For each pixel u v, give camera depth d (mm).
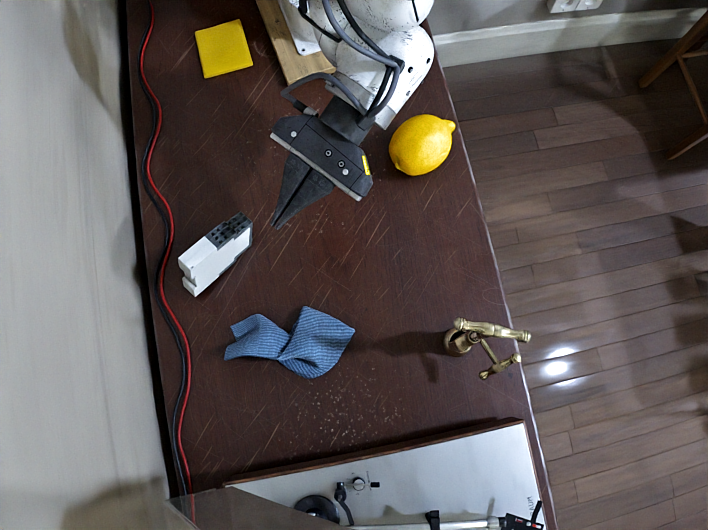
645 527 1420
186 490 649
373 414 673
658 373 1520
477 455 593
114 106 754
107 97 730
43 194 505
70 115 597
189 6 807
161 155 750
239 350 651
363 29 501
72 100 608
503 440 596
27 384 415
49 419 437
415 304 703
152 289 708
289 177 555
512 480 586
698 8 1617
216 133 758
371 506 581
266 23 778
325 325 678
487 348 607
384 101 476
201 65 777
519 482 586
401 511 580
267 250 720
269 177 742
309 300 705
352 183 536
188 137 756
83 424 495
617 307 1565
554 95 1720
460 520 535
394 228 726
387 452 596
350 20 445
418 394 678
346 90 497
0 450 358
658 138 1689
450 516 578
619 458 1467
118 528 509
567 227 1620
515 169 1661
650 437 1478
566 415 1496
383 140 754
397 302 704
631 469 1459
